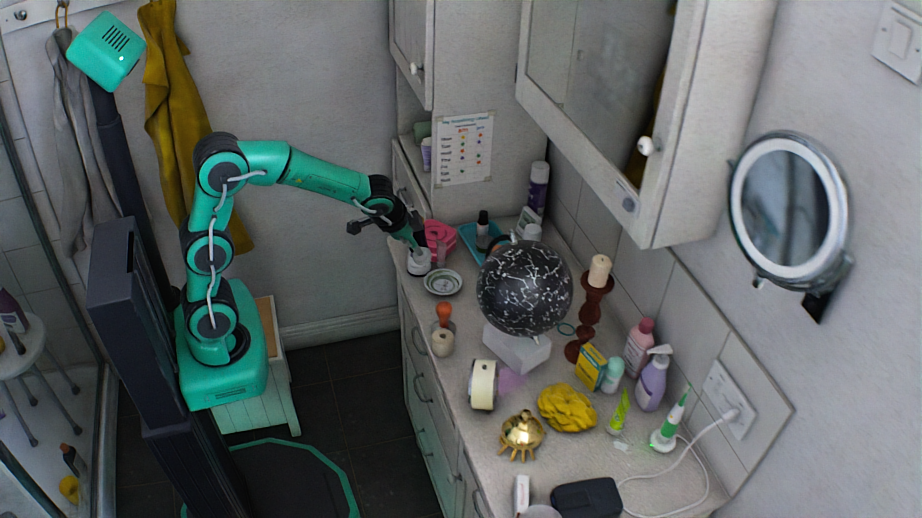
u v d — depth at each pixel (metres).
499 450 1.236
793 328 0.929
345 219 2.219
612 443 1.252
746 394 1.062
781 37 0.828
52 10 1.384
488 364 1.272
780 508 0.994
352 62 1.850
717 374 1.129
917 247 0.658
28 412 2.039
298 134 1.948
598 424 1.289
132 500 1.919
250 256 2.185
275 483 1.781
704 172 0.990
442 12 1.379
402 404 2.344
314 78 1.843
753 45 0.849
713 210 1.059
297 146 1.974
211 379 1.171
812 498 0.906
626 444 1.249
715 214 1.068
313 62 1.808
